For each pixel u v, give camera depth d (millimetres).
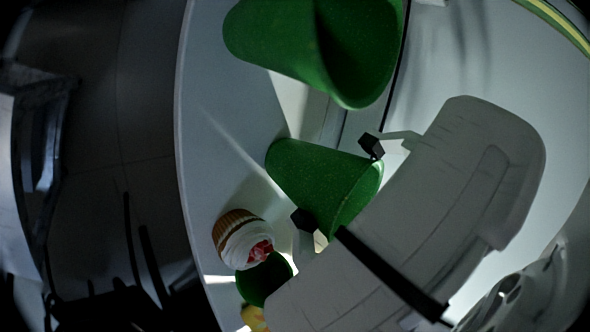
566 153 67
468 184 71
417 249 72
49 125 204
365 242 90
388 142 124
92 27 260
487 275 151
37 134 156
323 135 261
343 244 95
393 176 99
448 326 181
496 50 118
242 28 81
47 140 207
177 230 861
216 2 97
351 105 79
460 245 61
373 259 77
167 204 773
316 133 247
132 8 341
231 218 180
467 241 58
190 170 142
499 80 127
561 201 73
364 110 253
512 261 125
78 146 379
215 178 163
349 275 85
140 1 347
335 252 97
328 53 116
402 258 74
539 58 75
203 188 157
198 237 172
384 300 70
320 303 85
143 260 734
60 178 283
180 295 988
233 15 88
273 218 256
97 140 441
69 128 330
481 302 58
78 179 402
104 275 540
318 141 258
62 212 345
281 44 64
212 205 172
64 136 318
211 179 160
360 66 104
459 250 59
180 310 792
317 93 216
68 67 250
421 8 167
